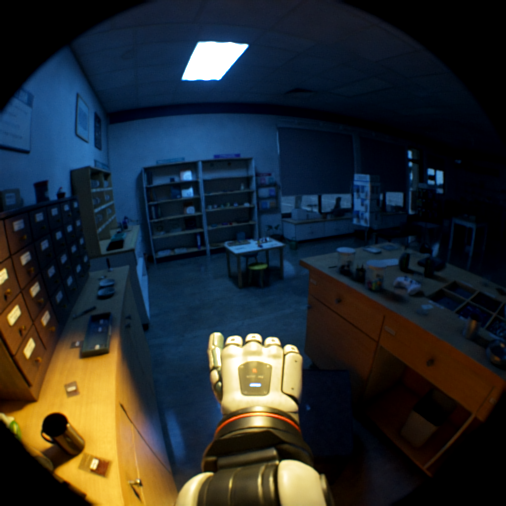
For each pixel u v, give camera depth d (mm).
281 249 3480
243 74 2870
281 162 5167
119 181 4164
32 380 522
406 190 6778
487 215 5425
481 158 6182
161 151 4260
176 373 1925
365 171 5984
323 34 1392
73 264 1232
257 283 3549
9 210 567
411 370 1339
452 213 6895
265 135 4814
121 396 742
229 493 75
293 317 2661
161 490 626
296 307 2854
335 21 1134
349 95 3625
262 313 2788
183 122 4205
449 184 7636
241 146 4735
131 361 1127
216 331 2506
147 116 3930
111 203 3073
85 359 780
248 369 215
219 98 3999
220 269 4149
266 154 4956
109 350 836
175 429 1376
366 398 1315
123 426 627
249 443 119
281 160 5152
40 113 1024
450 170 7465
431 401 1015
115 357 809
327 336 1580
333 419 980
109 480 346
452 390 681
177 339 2391
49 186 1353
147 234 4663
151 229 4651
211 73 2755
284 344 2237
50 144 1299
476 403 545
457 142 5559
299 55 2193
